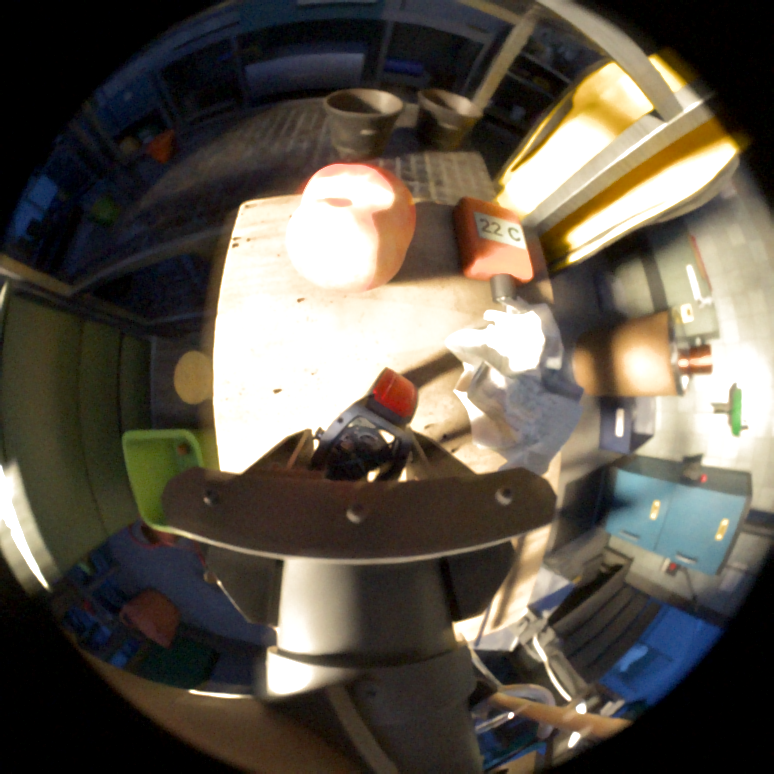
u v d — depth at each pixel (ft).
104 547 1.562
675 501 1.807
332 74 2.009
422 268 0.627
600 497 3.863
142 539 2.020
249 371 0.532
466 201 0.566
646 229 2.170
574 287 3.829
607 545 4.056
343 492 0.173
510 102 3.494
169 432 0.814
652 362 2.007
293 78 1.877
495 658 2.885
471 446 0.632
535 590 1.385
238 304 0.530
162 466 1.028
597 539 3.904
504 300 0.569
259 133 0.887
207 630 2.039
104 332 0.716
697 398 2.185
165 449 1.098
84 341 0.539
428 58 2.325
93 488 0.496
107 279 0.682
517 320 0.484
